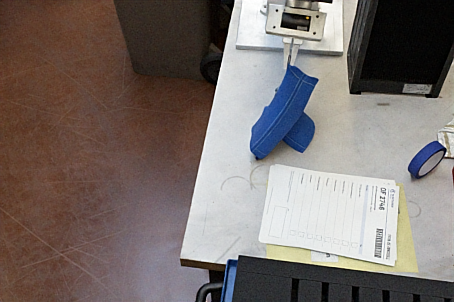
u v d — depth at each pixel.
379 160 1.406
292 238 1.273
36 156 2.491
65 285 2.125
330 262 1.241
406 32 1.390
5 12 3.084
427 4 1.307
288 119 1.316
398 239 1.273
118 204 2.336
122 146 2.518
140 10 2.437
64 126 2.592
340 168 1.393
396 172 1.384
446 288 1.071
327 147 1.433
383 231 1.281
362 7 1.410
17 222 2.292
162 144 2.521
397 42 1.401
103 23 3.018
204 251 1.263
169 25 2.485
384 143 1.438
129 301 2.084
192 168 2.440
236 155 1.422
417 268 1.229
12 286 2.126
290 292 1.071
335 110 1.507
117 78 2.771
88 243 2.230
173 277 2.138
